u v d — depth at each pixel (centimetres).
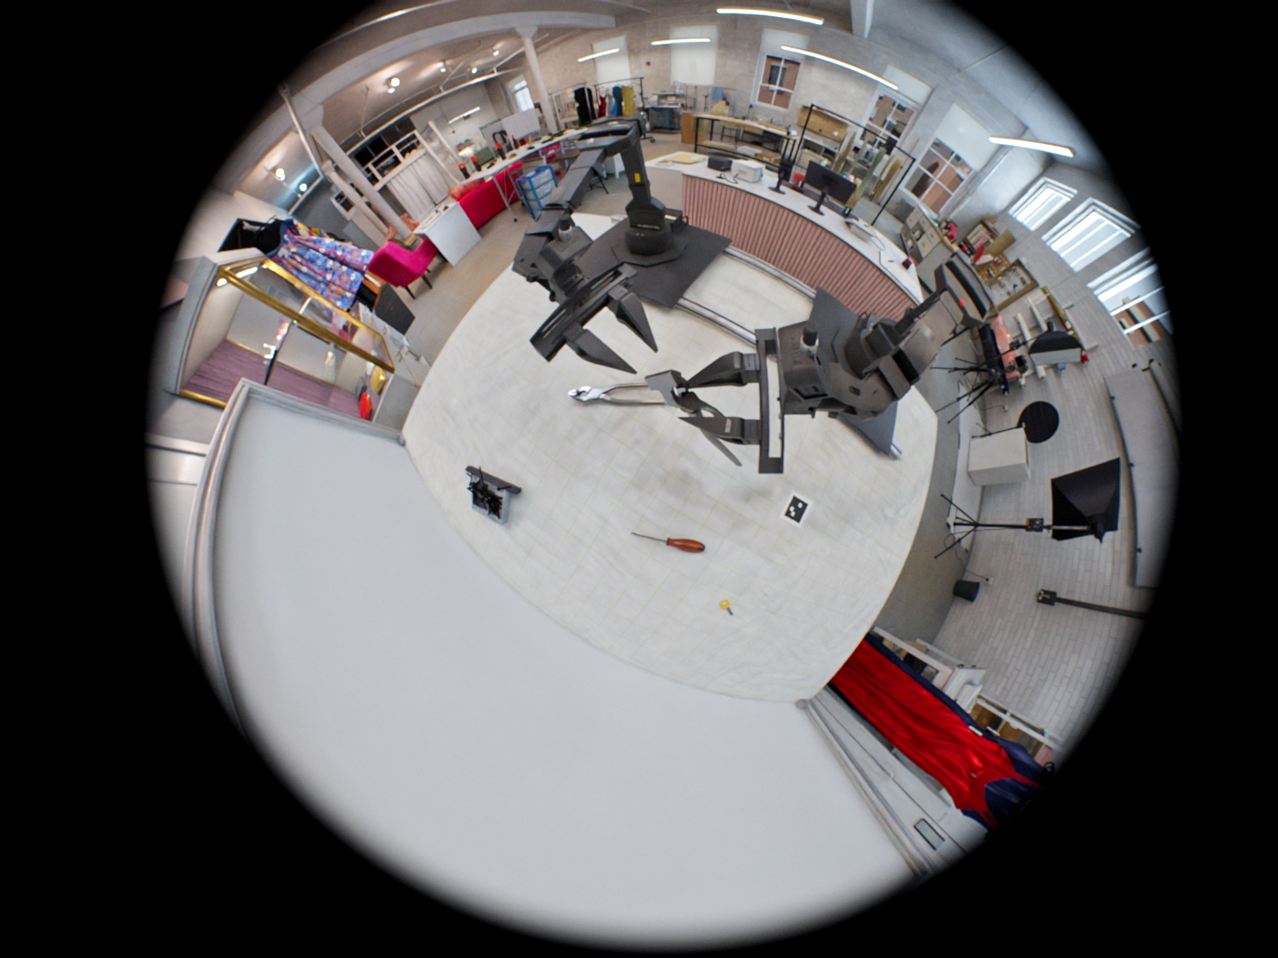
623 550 47.6
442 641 16.9
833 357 51.8
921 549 110.4
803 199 86.8
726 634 42.8
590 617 44.1
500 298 61.9
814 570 45.2
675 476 50.5
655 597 45.4
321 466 13.8
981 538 90.4
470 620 26.2
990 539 75.9
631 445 51.8
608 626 43.6
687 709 29.6
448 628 20.3
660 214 45.4
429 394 55.9
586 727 17.2
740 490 49.7
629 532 48.4
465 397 55.0
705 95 174.3
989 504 95.6
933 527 113.1
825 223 80.5
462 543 45.5
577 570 46.6
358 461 26.8
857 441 51.1
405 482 41.7
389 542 23.1
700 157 102.5
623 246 58.7
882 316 100.6
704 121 193.2
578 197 21.8
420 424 53.9
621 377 54.8
